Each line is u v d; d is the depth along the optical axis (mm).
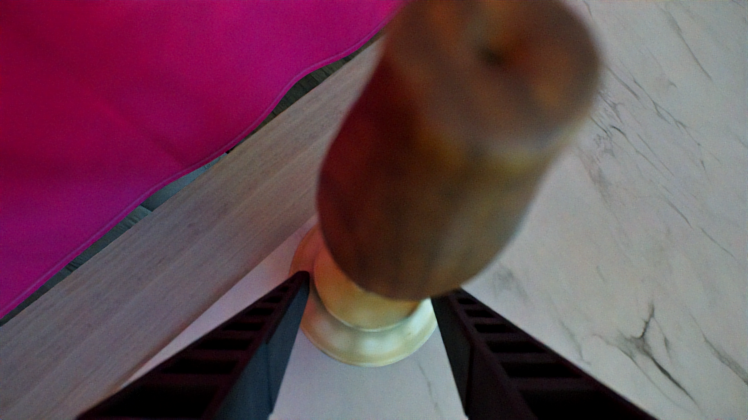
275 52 174
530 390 65
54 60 102
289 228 177
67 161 131
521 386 66
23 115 109
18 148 115
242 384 69
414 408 151
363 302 110
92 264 169
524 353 77
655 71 216
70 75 108
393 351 149
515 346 84
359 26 200
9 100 103
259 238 175
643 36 226
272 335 87
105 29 104
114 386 152
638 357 161
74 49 103
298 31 177
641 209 185
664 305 169
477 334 86
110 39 107
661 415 153
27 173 122
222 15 131
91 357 155
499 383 67
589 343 162
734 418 154
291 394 152
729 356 162
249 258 172
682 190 190
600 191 188
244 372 70
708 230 182
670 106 208
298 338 159
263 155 191
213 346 85
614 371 158
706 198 189
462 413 151
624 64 217
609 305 168
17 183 122
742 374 160
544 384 66
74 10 95
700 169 194
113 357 155
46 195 134
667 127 203
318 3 169
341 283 111
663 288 172
